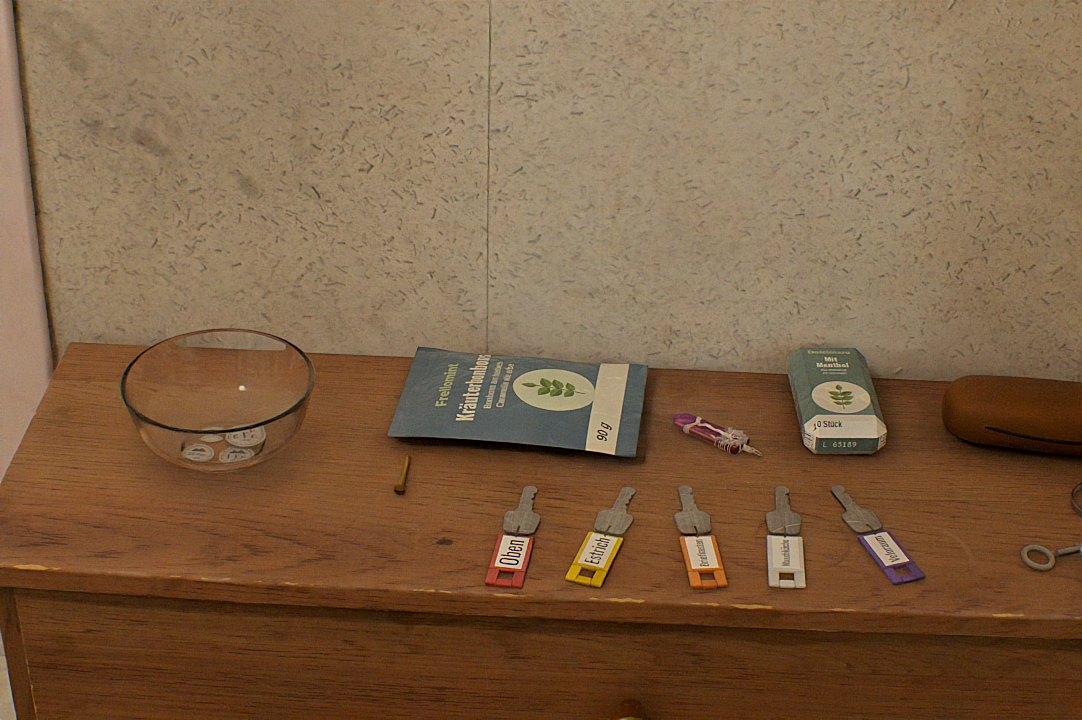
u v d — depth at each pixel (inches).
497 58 49.74
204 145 51.45
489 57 49.74
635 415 50.57
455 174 51.52
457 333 54.05
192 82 50.51
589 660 46.12
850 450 49.59
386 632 46.01
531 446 50.06
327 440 50.09
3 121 50.83
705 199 51.51
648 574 45.57
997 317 52.87
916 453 50.10
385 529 46.87
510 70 49.90
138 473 48.62
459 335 54.08
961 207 51.21
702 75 49.68
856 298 52.81
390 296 53.55
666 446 50.18
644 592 44.99
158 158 51.71
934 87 49.48
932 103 49.71
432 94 50.36
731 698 46.52
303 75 50.26
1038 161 50.38
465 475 48.88
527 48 49.56
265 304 53.89
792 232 51.88
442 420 49.80
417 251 52.78
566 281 53.02
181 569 45.32
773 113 50.12
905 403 52.16
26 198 52.03
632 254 52.48
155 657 46.84
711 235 52.06
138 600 45.94
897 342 53.45
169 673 47.08
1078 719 46.39
